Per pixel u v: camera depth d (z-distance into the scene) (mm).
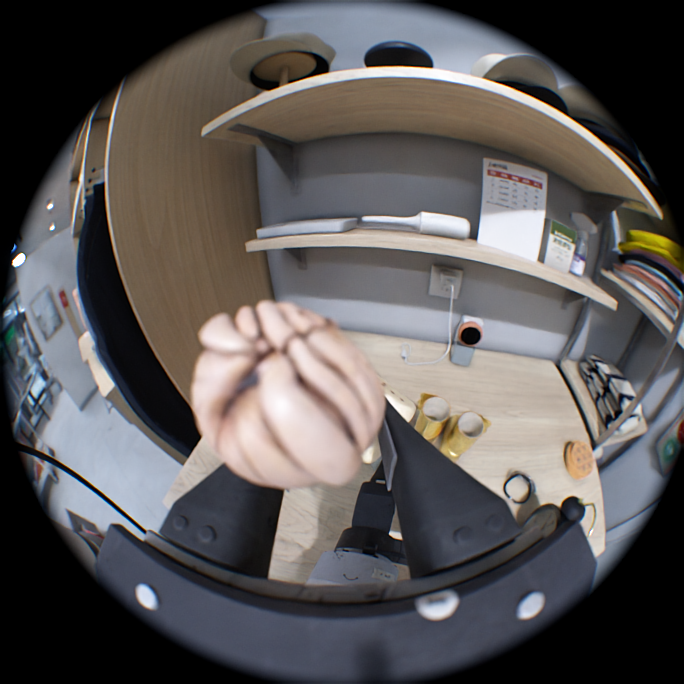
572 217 230
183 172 229
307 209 490
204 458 320
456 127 216
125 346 245
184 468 290
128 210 155
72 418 766
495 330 542
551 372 468
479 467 299
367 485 182
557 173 198
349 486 302
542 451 282
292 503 272
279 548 202
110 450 779
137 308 237
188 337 374
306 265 595
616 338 328
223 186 351
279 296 691
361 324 671
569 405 352
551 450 274
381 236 342
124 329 237
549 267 285
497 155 262
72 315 827
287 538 219
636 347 248
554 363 518
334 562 106
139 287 233
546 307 435
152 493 682
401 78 99
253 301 590
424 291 547
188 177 248
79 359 985
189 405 418
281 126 247
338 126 282
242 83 180
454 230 352
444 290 519
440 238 358
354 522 156
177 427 379
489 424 273
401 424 72
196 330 396
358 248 527
